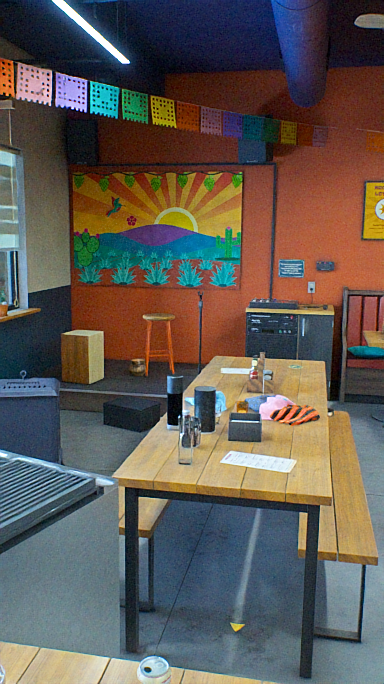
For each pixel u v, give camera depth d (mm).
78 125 6449
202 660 2421
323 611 2747
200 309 5642
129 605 2417
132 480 2284
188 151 6619
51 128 6429
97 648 1948
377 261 6428
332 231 6466
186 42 5454
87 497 1880
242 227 6641
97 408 5733
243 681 1253
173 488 2257
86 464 4454
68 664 1295
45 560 1691
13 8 4681
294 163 6428
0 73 3626
